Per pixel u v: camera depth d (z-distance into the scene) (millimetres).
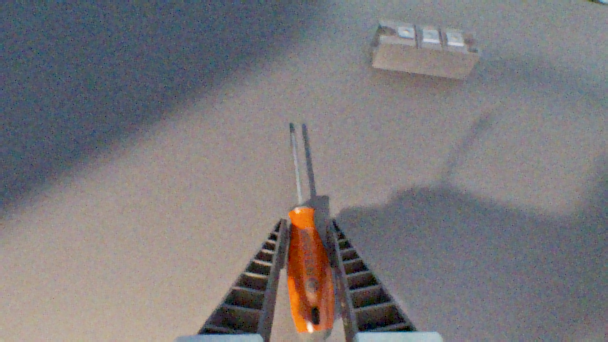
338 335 153
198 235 174
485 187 207
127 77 233
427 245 182
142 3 284
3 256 160
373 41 273
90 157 195
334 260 140
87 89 224
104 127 207
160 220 177
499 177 212
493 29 308
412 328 84
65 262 161
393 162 212
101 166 192
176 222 177
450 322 161
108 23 265
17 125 203
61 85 224
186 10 283
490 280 174
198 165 198
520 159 222
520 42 300
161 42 257
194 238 173
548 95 262
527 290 173
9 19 257
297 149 211
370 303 105
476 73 269
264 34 274
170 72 240
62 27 257
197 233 174
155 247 168
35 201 177
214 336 78
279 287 163
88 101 218
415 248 180
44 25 257
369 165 209
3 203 174
